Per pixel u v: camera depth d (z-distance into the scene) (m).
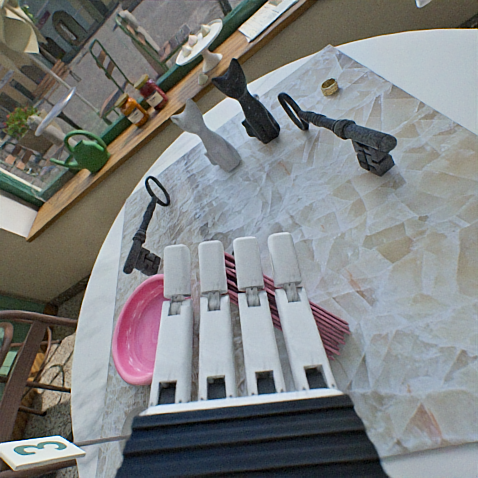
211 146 0.359
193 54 1.021
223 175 0.397
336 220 0.255
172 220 0.419
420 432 0.157
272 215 0.305
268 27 0.962
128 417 0.276
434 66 0.278
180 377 0.106
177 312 0.132
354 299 0.212
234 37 1.115
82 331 0.420
